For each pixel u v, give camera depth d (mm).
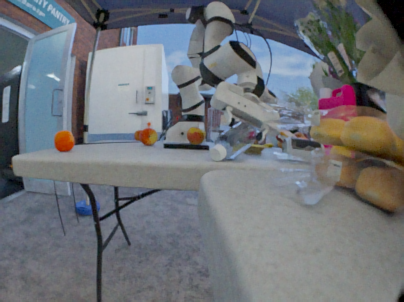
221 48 383
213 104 377
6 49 1737
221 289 74
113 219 1473
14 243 874
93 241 1118
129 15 1235
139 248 1090
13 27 1030
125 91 2787
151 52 2605
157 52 2594
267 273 51
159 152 433
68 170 315
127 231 1296
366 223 55
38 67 1570
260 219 96
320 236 65
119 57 2650
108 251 1028
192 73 676
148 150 474
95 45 1282
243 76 389
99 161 306
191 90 709
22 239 951
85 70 3107
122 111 2869
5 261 669
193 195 2127
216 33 453
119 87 2778
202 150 514
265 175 214
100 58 2676
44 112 1710
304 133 758
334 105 325
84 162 308
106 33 3645
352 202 95
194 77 687
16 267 665
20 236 978
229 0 964
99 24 1219
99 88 2810
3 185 2029
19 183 2220
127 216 1547
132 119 2885
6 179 2354
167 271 877
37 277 658
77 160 311
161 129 3060
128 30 5548
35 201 1657
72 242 1066
